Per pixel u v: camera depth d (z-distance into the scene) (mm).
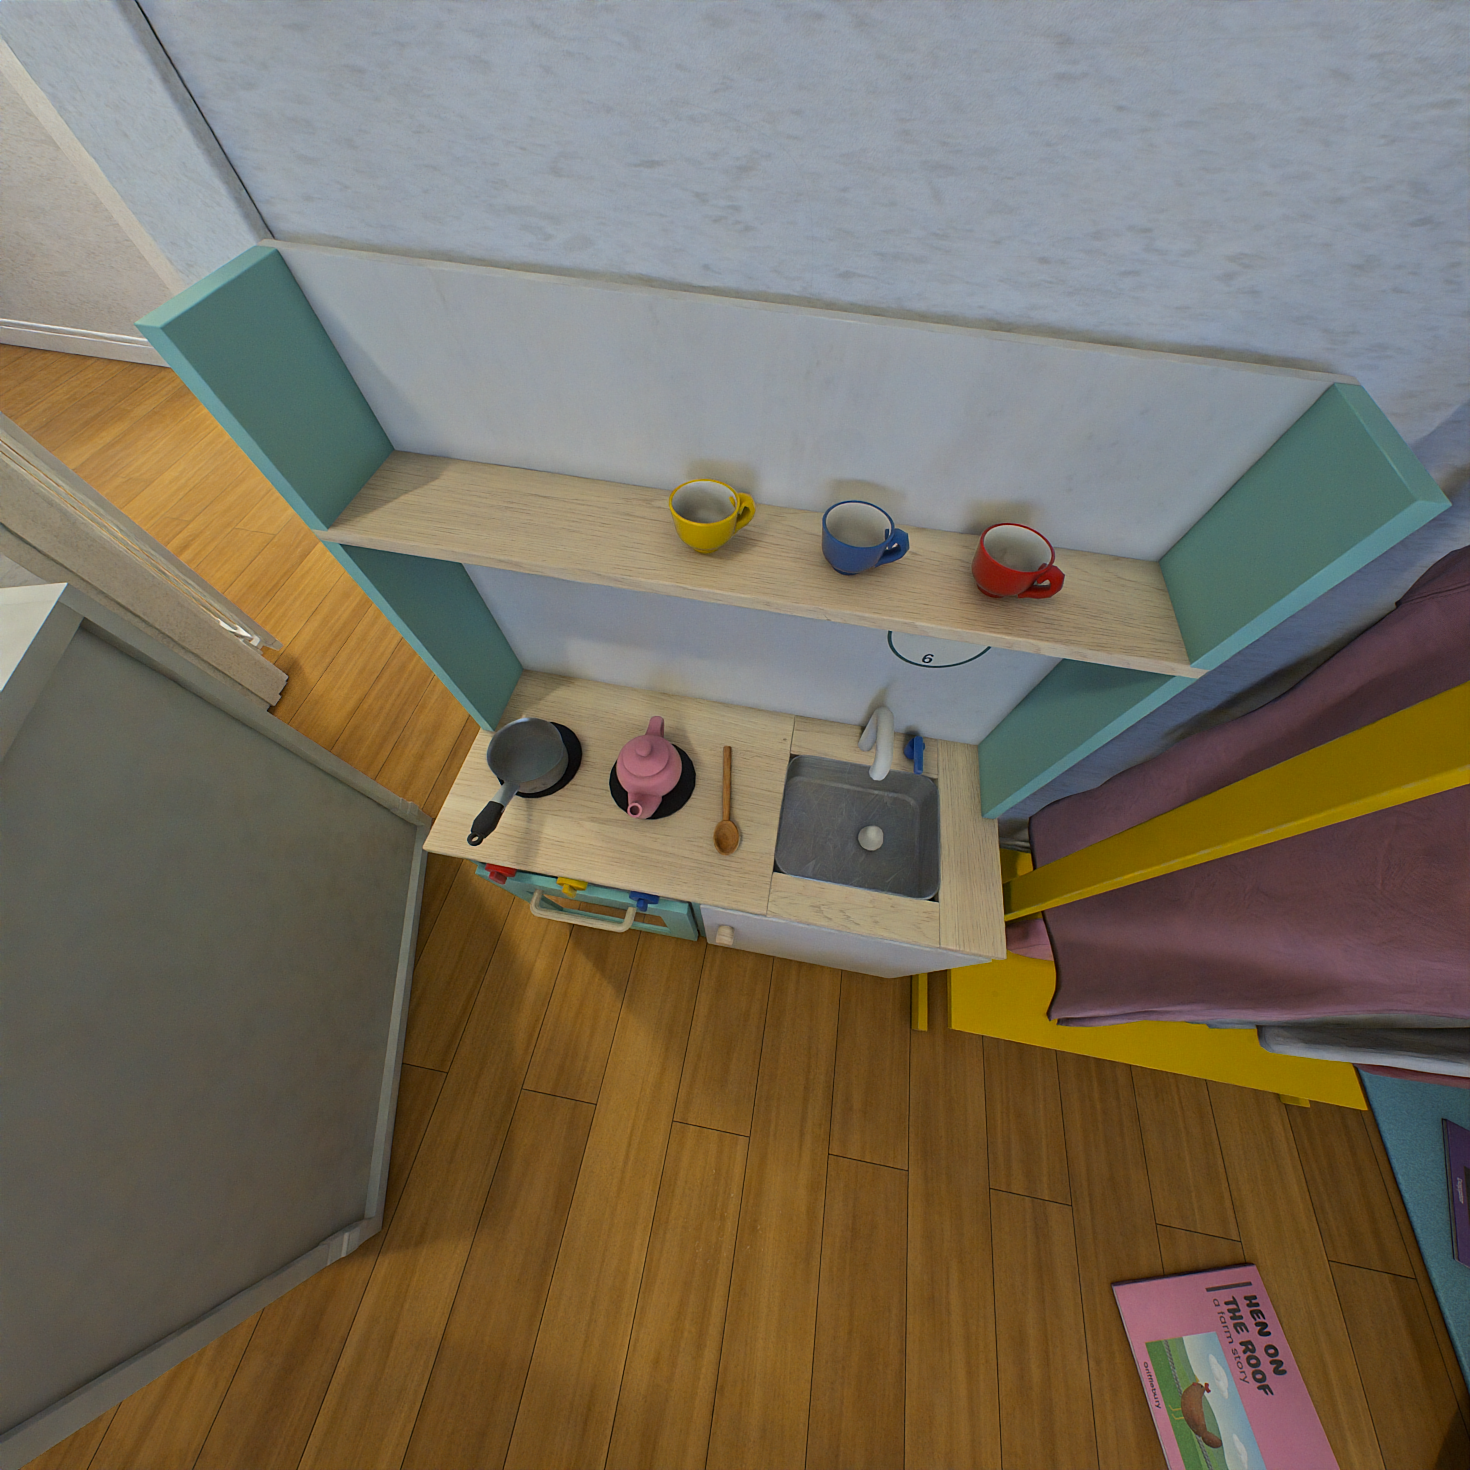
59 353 2084
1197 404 341
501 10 270
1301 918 419
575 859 660
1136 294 324
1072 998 688
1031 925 893
